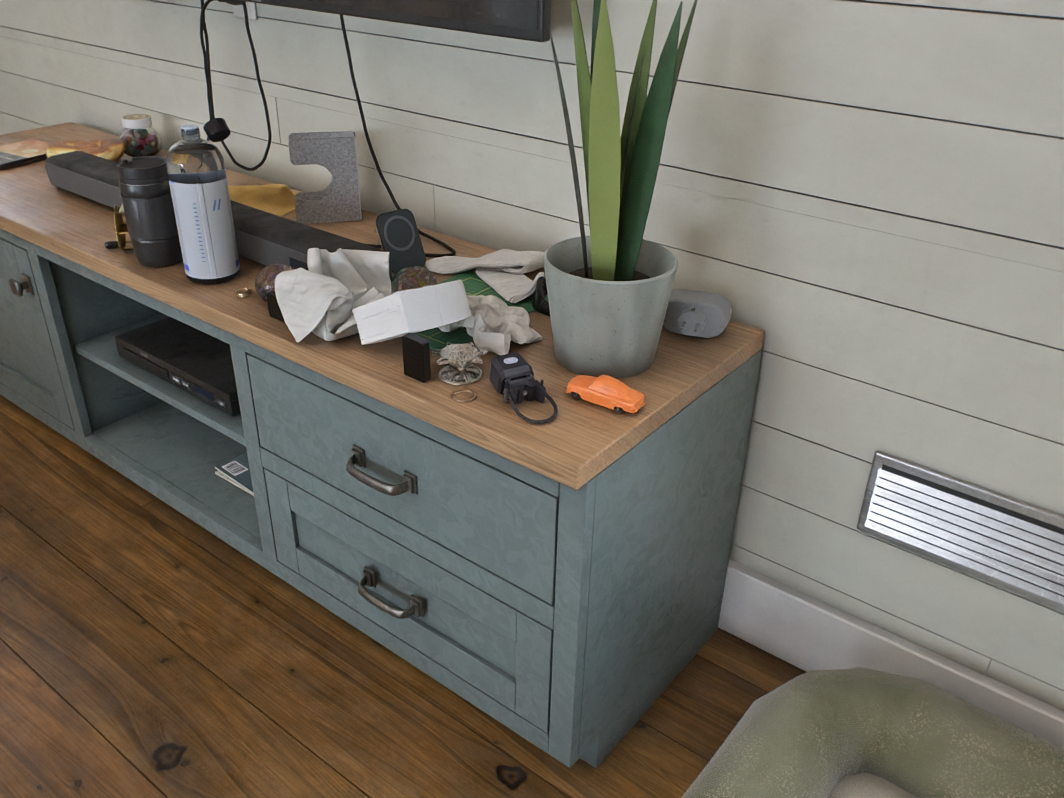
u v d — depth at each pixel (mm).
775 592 1487
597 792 1308
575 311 1128
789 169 1222
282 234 1434
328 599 1509
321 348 1238
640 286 1096
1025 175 1050
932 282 1162
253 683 1473
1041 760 1147
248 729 1394
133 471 1812
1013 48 1010
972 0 1016
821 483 1378
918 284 1174
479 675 1312
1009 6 997
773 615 1508
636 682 1358
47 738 1374
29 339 1908
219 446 1883
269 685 1470
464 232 1642
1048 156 1028
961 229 1116
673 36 1018
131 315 1910
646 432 1104
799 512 1423
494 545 1173
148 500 1897
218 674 1489
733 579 1532
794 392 1347
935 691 1245
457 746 1373
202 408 1621
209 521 1680
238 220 1491
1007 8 999
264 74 1819
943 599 1324
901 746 1210
